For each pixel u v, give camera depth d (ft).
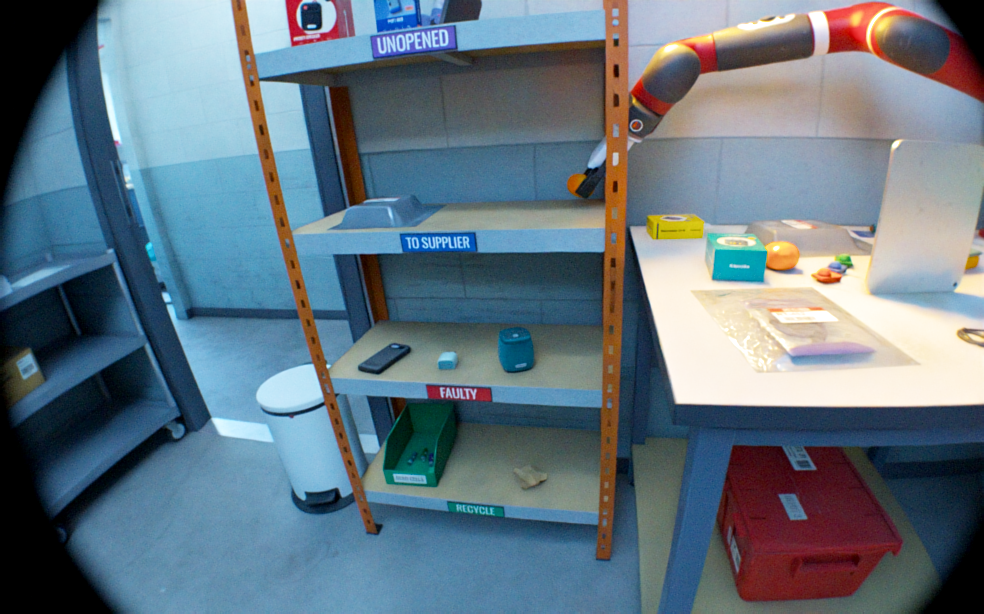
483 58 3.434
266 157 2.944
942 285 2.124
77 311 5.487
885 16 2.110
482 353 3.818
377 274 4.389
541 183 3.816
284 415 4.192
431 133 3.793
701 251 3.024
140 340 5.137
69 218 4.859
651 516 3.661
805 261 2.719
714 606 2.855
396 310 4.578
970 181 1.896
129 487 4.887
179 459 5.411
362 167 4.015
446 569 3.927
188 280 9.826
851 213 3.481
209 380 7.325
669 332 1.926
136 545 4.069
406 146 3.873
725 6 3.049
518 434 4.731
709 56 2.864
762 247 2.413
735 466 3.220
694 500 1.702
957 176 1.894
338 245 3.063
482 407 4.909
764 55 2.731
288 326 9.335
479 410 4.933
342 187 4.125
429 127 3.775
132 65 7.905
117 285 5.136
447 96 3.647
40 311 4.972
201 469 5.238
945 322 1.826
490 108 3.634
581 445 4.514
